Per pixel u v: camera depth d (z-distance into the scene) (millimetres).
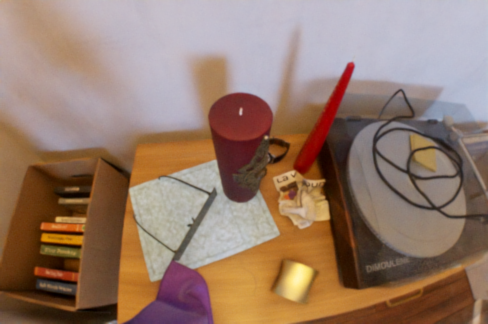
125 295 326
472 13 246
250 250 379
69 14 242
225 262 367
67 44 285
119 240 544
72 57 309
